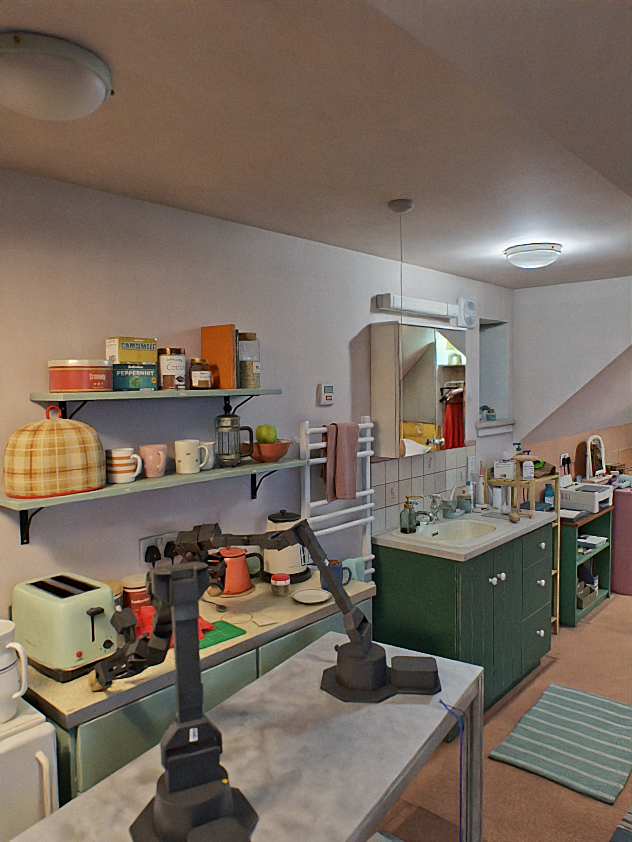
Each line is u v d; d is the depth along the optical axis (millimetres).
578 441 5033
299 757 1260
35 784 1285
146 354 1890
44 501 1581
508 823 2226
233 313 2286
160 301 2051
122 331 1950
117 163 1652
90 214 1859
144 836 1028
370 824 1107
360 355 2858
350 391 2811
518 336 4043
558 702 3049
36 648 1528
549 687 3194
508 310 3998
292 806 1112
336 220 2269
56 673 1477
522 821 2235
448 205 2092
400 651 1753
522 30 1179
